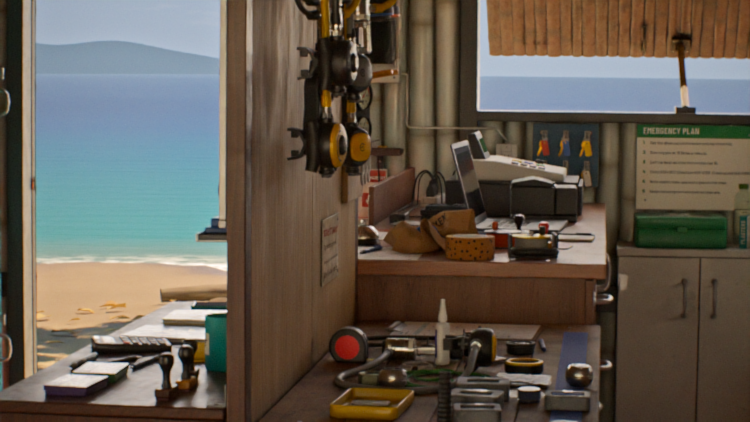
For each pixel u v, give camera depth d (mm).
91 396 2926
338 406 2921
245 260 2813
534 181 5233
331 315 3718
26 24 6331
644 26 6455
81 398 2907
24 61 6320
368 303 4168
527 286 4122
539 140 6096
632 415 5853
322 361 3506
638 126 6054
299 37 3272
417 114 6165
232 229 2810
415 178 6185
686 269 5799
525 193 5237
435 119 6235
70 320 10952
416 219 5307
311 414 2957
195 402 2887
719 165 6032
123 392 2968
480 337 3375
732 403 5812
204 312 3816
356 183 3964
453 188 5463
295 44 3231
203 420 2843
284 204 3148
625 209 6111
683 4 6360
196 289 12483
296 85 3250
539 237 4215
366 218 6197
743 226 5831
